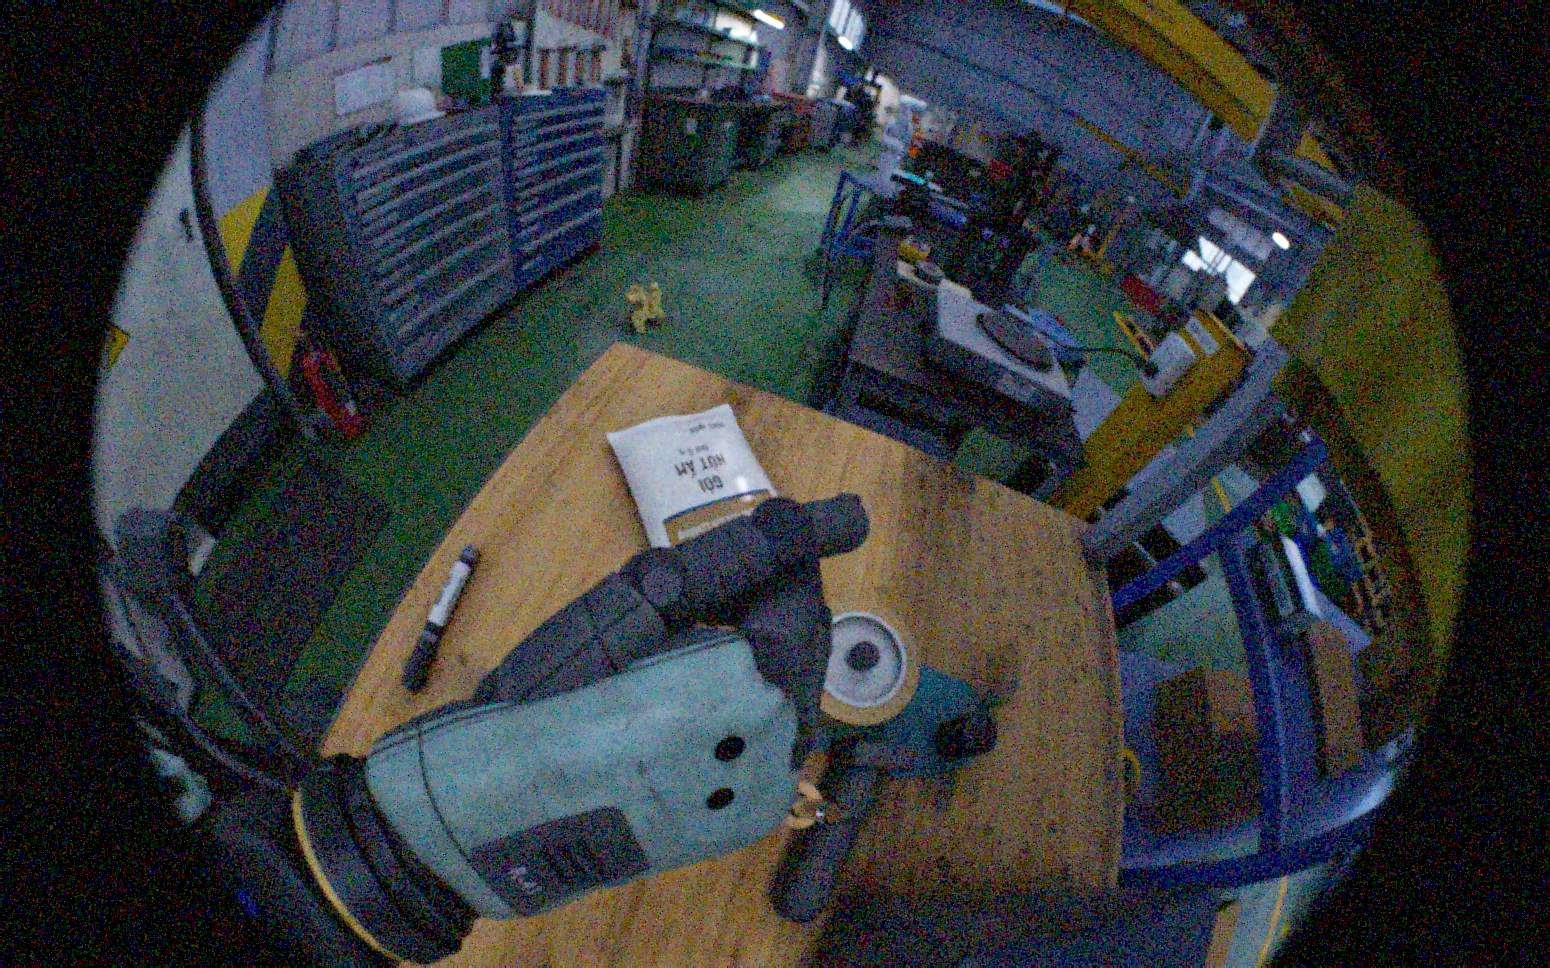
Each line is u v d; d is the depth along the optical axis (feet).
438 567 0.999
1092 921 0.398
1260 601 1.100
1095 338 12.124
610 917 0.604
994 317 2.827
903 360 2.684
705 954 0.592
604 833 0.250
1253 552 1.243
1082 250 23.394
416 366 4.331
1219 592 5.901
